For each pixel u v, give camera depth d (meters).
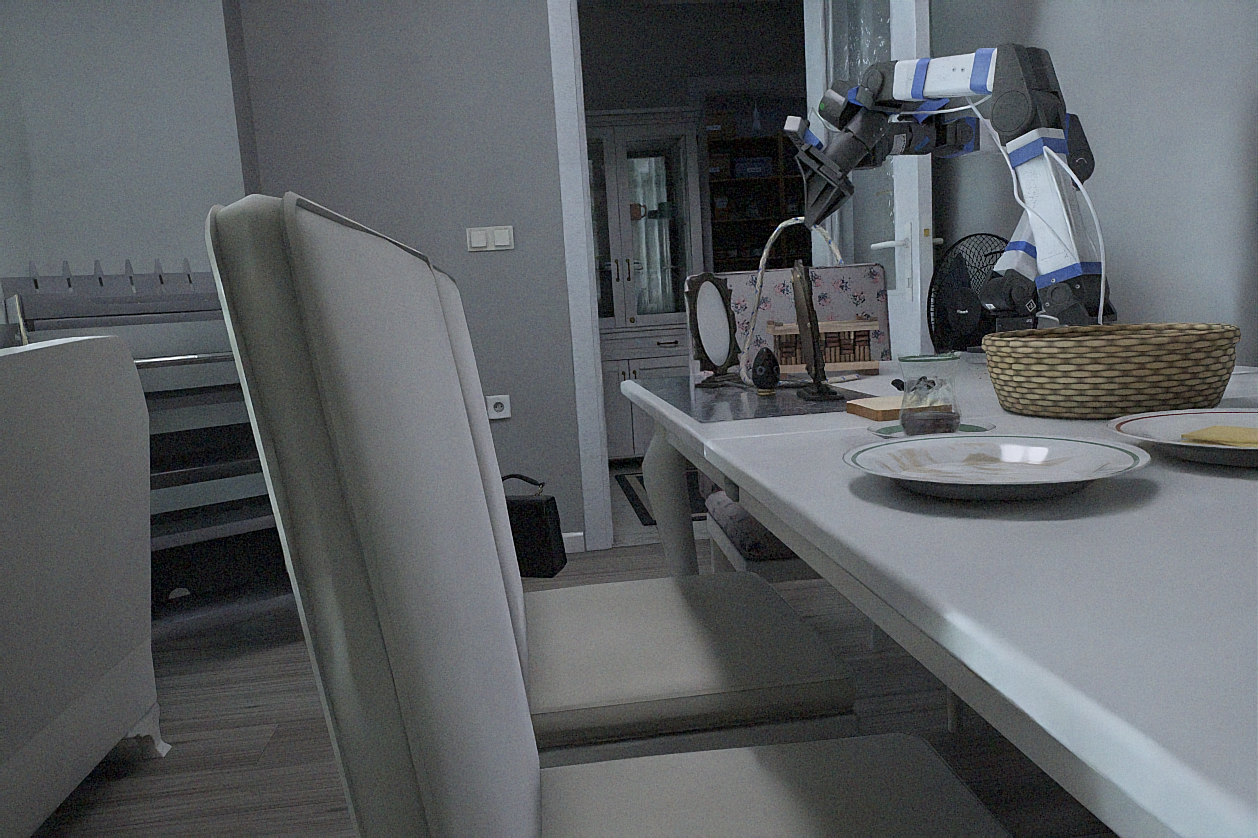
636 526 3.722
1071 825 1.506
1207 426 0.784
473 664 0.563
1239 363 1.858
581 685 1.082
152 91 2.845
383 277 0.540
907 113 1.486
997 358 1.004
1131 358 0.895
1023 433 0.751
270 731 2.054
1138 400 0.906
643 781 0.850
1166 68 1.996
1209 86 1.879
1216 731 0.294
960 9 2.859
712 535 2.107
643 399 1.459
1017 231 1.712
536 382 3.303
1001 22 2.633
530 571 3.086
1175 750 0.284
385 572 0.413
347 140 3.123
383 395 0.467
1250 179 1.794
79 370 1.589
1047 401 0.953
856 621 2.495
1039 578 0.455
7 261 3.015
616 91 4.991
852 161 1.481
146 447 1.893
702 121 5.048
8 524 1.385
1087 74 2.266
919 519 0.585
